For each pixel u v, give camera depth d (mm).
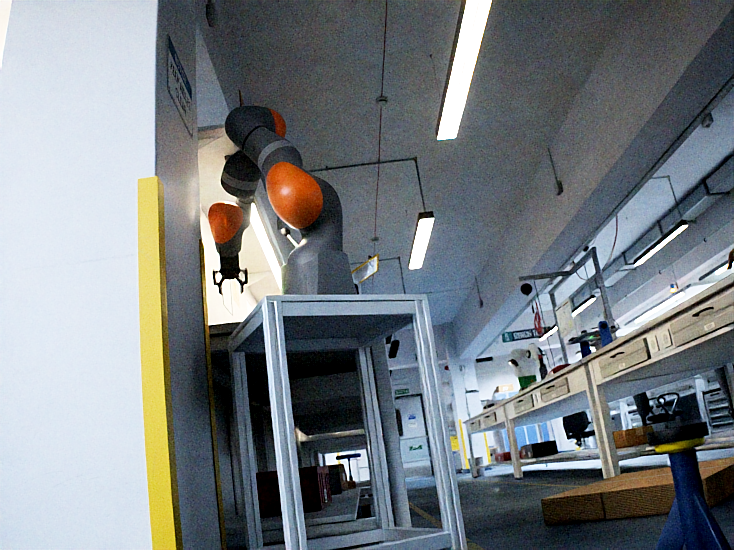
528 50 4480
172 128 1791
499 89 4955
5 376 1412
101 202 1544
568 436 10515
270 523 1907
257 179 2187
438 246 8457
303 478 2334
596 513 2232
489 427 7843
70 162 1581
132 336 1440
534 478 6174
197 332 1821
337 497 3510
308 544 1740
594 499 2246
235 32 3911
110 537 1305
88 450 1362
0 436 1370
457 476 11224
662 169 6846
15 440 1367
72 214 1535
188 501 1470
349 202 6726
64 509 1322
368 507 3512
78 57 1684
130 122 1613
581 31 4306
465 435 12389
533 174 6608
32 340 1439
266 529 1900
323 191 1826
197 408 1698
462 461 12606
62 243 1512
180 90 1926
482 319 10147
